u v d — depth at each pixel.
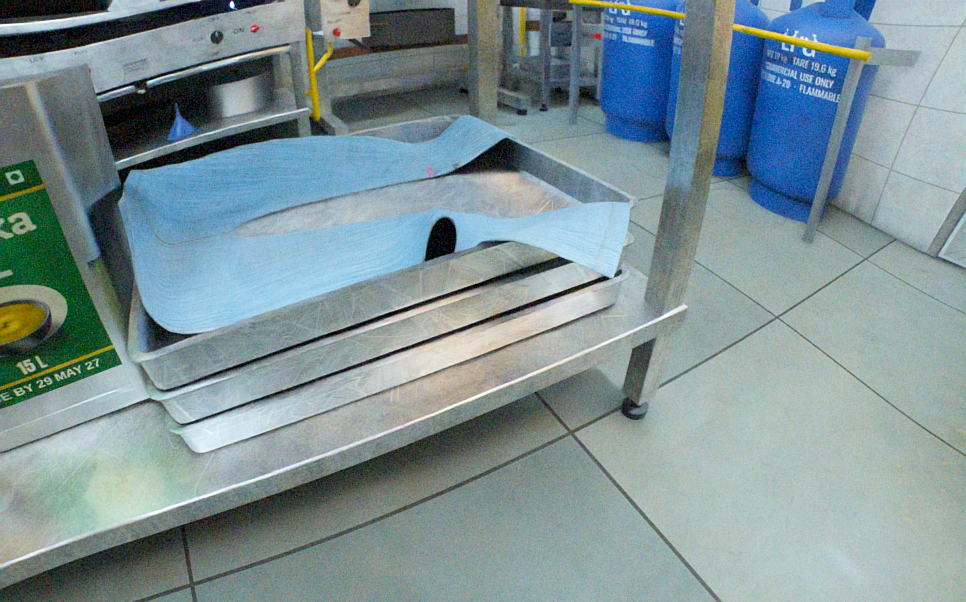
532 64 2.169
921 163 1.077
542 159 0.658
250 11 1.366
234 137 2.022
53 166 0.319
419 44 1.915
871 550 0.491
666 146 1.750
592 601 0.495
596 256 0.443
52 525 0.347
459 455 0.672
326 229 0.570
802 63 1.011
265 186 0.688
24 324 0.363
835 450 0.625
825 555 0.496
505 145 0.725
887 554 0.484
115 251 0.447
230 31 1.372
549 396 0.757
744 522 0.554
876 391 0.714
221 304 0.456
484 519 0.591
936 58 0.976
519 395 0.519
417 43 1.908
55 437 0.429
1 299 0.341
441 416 0.477
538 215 0.564
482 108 0.840
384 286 0.423
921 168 1.081
